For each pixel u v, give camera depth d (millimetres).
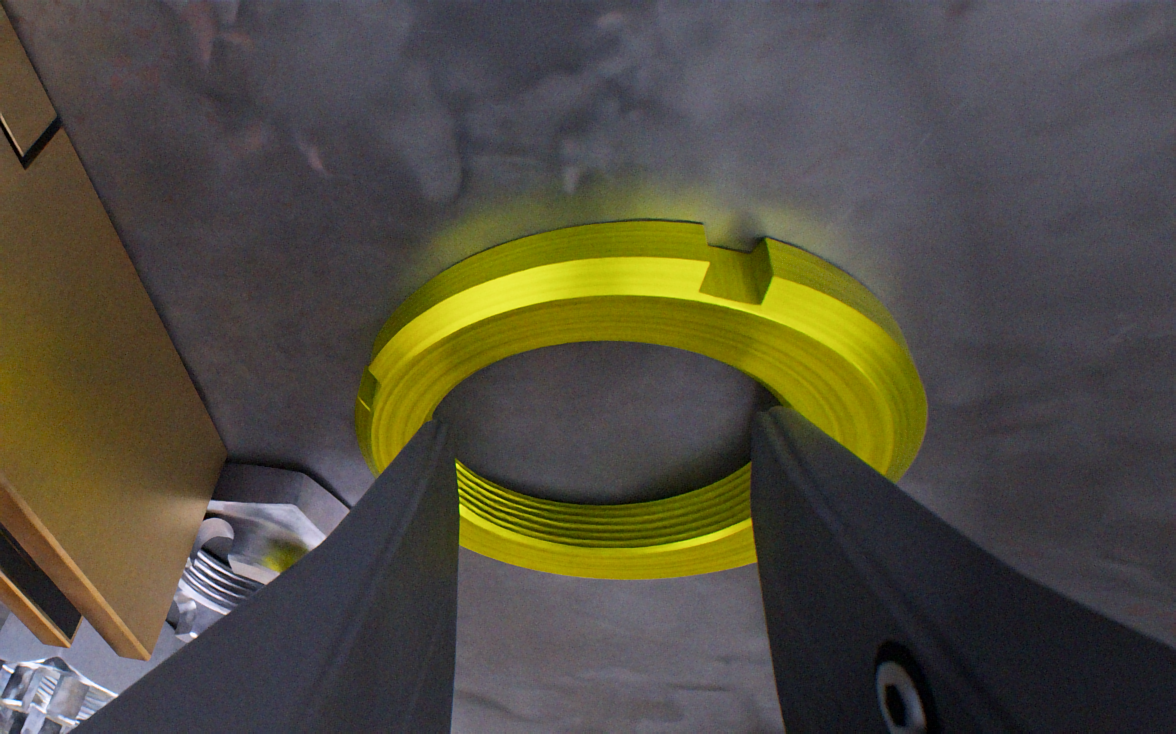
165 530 111
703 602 119
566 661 145
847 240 74
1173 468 81
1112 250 69
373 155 83
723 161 72
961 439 85
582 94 71
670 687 140
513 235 84
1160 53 59
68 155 93
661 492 105
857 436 79
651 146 73
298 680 51
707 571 101
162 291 108
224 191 92
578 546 107
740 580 113
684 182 74
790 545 63
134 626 104
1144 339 73
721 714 141
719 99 68
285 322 105
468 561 132
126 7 80
